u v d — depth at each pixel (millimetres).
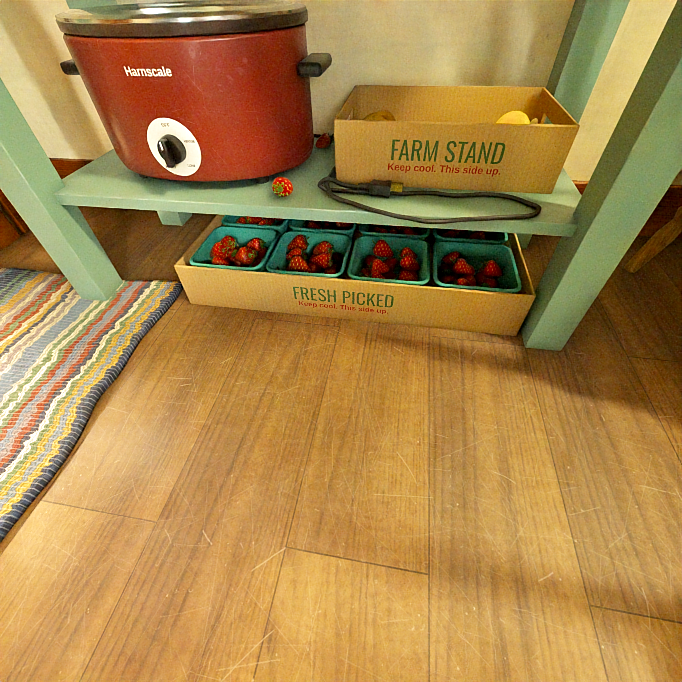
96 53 422
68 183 557
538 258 728
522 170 475
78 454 456
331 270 636
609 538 376
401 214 464
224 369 547
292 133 506
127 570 366
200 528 392
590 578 352
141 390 523
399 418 481
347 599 345
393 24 601
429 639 323
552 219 444
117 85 440
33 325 616
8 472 430
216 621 336
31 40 710
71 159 878
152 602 347
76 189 540
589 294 472
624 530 380
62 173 904
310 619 335
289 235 673
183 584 357
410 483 420
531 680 303
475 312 558
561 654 314
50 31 693
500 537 379
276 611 340
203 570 365
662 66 315
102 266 635
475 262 646
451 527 387
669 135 333
